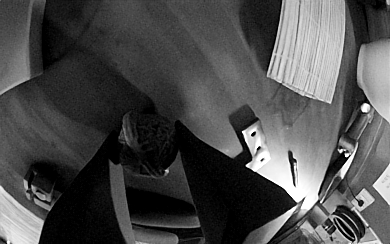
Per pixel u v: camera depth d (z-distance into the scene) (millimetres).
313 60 102
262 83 108
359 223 454
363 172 377
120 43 67
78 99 72
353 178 460
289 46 87
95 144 90
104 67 70
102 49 64
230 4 71
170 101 94
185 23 72
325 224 537
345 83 152
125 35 65
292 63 93
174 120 101
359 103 200
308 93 126
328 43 97
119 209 65
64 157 85
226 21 77
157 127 75
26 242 1215
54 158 81
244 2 72
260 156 144
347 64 134
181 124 90
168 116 99
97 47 63
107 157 65
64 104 69
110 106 82
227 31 81
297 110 137
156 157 71
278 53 91
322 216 472
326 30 90
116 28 61
